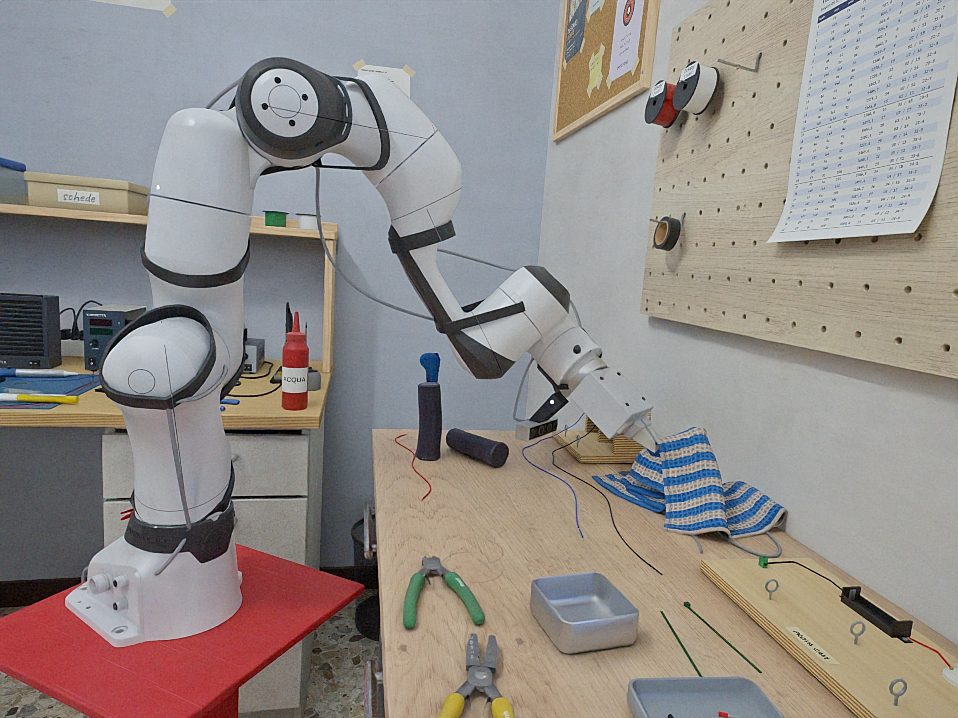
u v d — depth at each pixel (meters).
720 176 0.935
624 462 1.035
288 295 1.842
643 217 1.241
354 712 1.492
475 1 1.803
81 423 1.166
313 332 1.874
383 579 0.615
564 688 0.476
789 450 0.805
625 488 0.898
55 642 0.757
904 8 0.633
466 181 1.883
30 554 1.833
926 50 0.606
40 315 1.485
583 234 1.572
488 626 0.548
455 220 1.896
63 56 1.641
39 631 0.776
